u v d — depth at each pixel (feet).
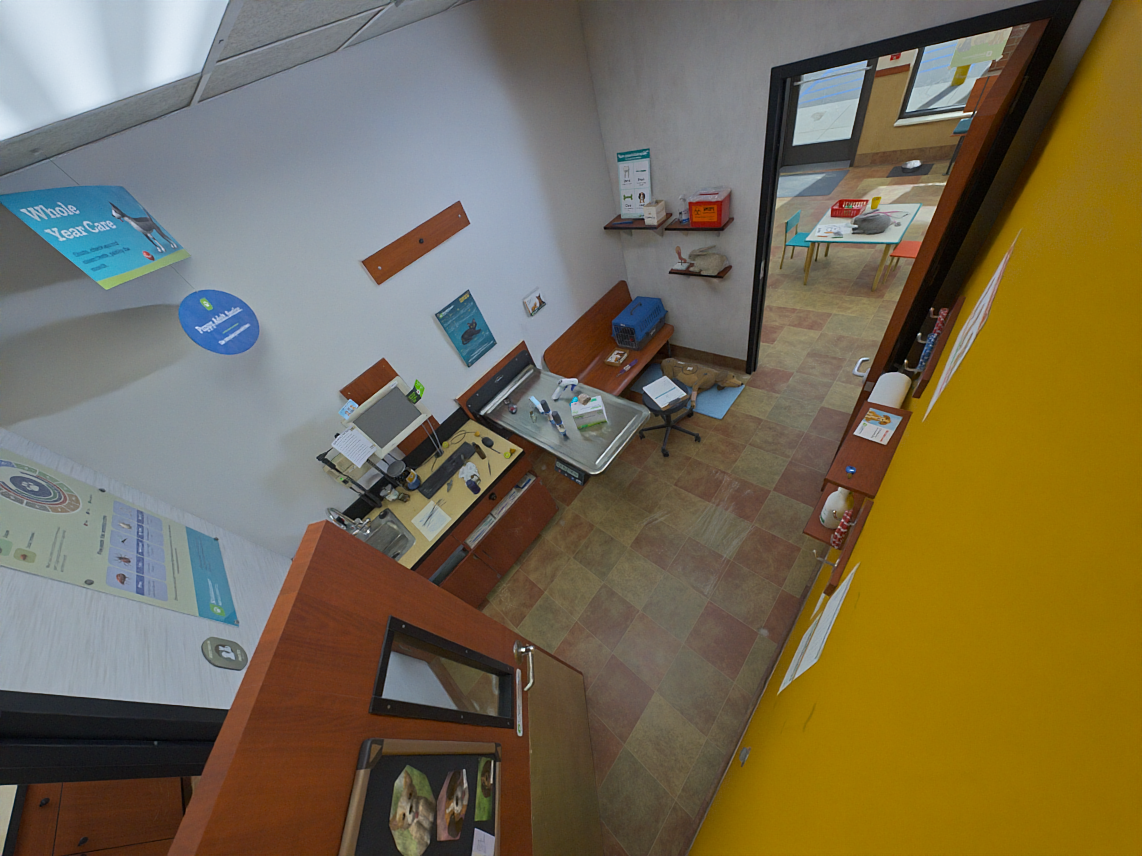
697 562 7.887
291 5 2.770
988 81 13.114
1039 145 4.253
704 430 10.058
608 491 9.723
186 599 4.069
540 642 7.801
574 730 5.821
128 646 3.145
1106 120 1.495
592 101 8.178
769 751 2.248
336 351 6.268
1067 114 2.969
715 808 4.202
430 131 6.122
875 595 1.471
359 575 2.567
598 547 8.790
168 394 4.988
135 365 4.681
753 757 2.930
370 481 7.556
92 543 3.730
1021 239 2.189
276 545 6.675
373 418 6.587
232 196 4.770
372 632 2.535
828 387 9.746
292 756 1.836
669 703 6.494
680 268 9.445
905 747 0.664
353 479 7.040
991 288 2.419
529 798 3.918
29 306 3.981
